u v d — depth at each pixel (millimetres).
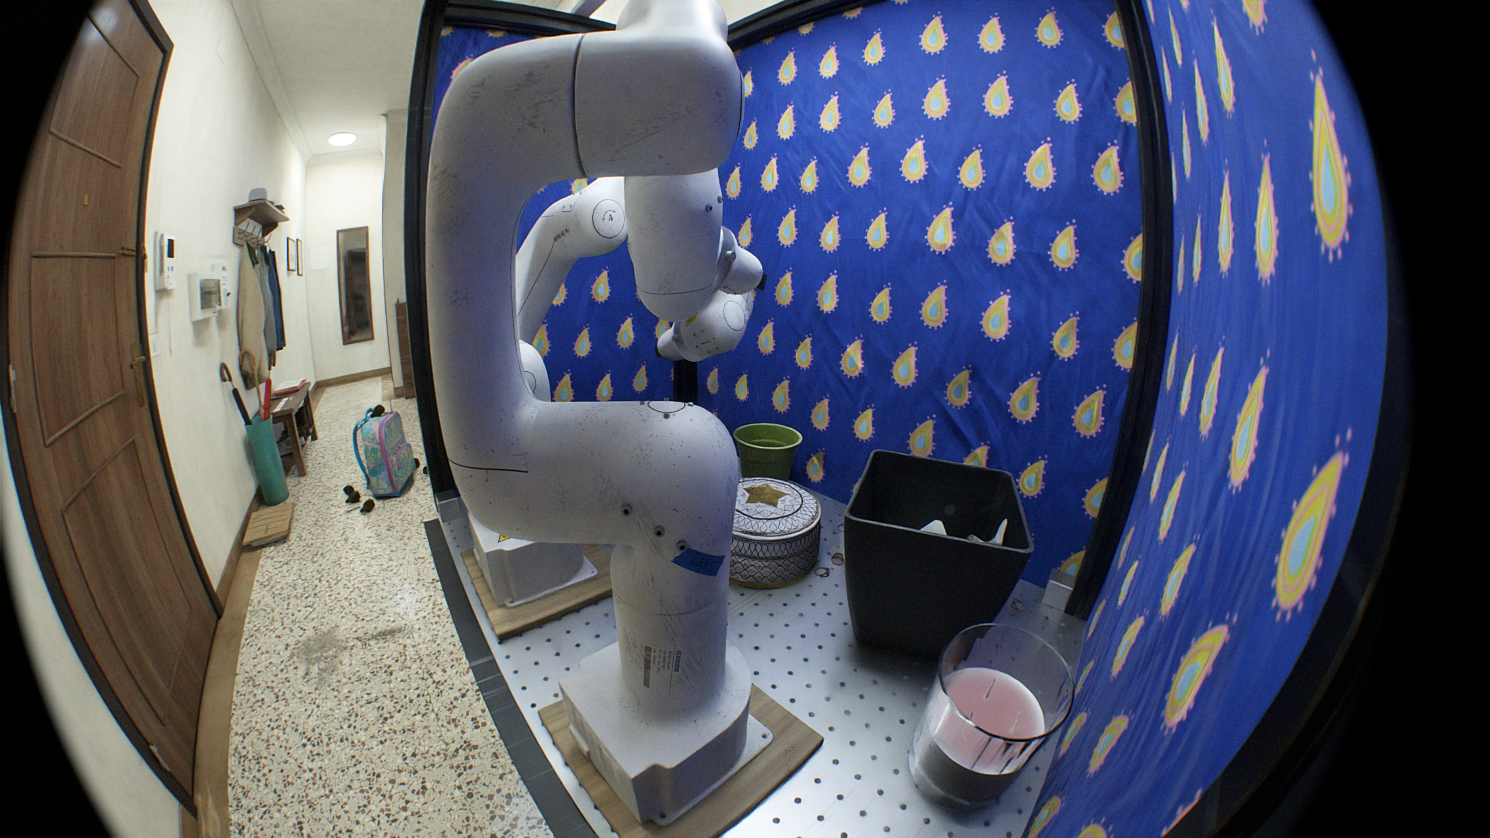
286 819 434
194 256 1027
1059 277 427
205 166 988
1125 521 362
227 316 1510
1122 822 73
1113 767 118
